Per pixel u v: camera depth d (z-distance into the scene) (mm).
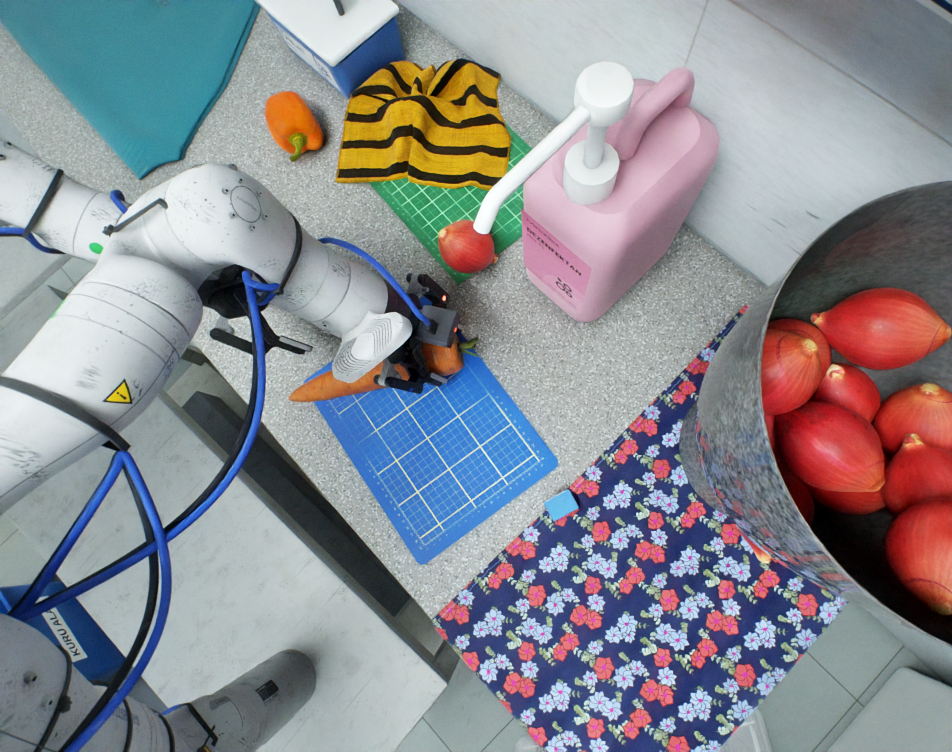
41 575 277
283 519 860
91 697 286
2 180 420
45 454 267
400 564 635
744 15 425
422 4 792
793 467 404
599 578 611
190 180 327
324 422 684
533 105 773
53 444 267
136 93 827
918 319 386
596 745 572
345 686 784
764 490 306
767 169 529
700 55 487
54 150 829
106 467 897
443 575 628
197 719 561
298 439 682
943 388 460
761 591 592
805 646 573
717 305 673
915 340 389
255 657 804
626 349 670
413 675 779
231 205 336
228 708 602
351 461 669
